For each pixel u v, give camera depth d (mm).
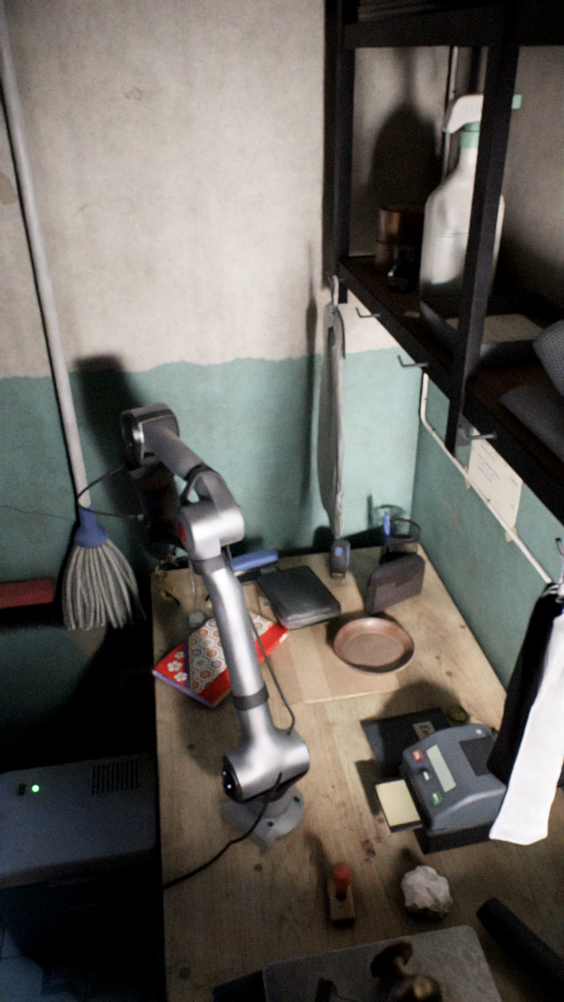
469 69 1164
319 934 922
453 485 1425
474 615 1387
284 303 1399
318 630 1401
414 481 1657
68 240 1273
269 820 1033
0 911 1580
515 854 1010
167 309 1366
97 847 1552
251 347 1433
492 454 1230
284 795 1029
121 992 1614
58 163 1208
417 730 1187
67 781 1695
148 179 1245
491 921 891
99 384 1419
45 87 1149
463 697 1257
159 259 1317
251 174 1269
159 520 1221
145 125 1202
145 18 1125
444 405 1428
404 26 828
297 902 957
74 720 1869
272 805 1023
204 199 1277
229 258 1337
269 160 1263
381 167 1300
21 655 1730
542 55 950
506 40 603
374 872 991
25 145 1149
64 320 1344
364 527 1709
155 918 1690
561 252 958
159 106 1191
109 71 1153
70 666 1773
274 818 1037
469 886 972
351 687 1275
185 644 1349
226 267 1345
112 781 1694
